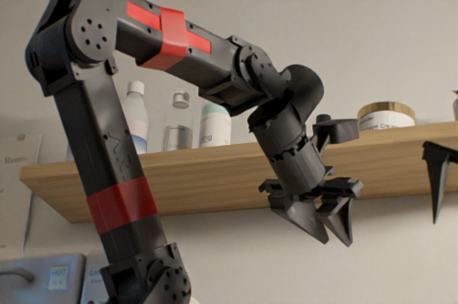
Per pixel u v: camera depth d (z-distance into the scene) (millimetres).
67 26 1130
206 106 1971
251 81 1312
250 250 1994
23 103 2325
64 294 1624
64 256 1653
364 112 1859
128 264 1129
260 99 1334
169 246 1157
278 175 1376
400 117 1836
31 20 2417
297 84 1375
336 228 1381
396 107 1842
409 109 1855
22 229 2177
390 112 1836
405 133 1753
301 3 2187
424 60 2036
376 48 2083
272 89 1322
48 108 2296
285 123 1339
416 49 2052
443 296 1834
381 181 1883
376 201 1949
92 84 1144
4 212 2210
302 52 2137
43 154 2249
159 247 1151
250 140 2093
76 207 2073
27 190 2214
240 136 2104
